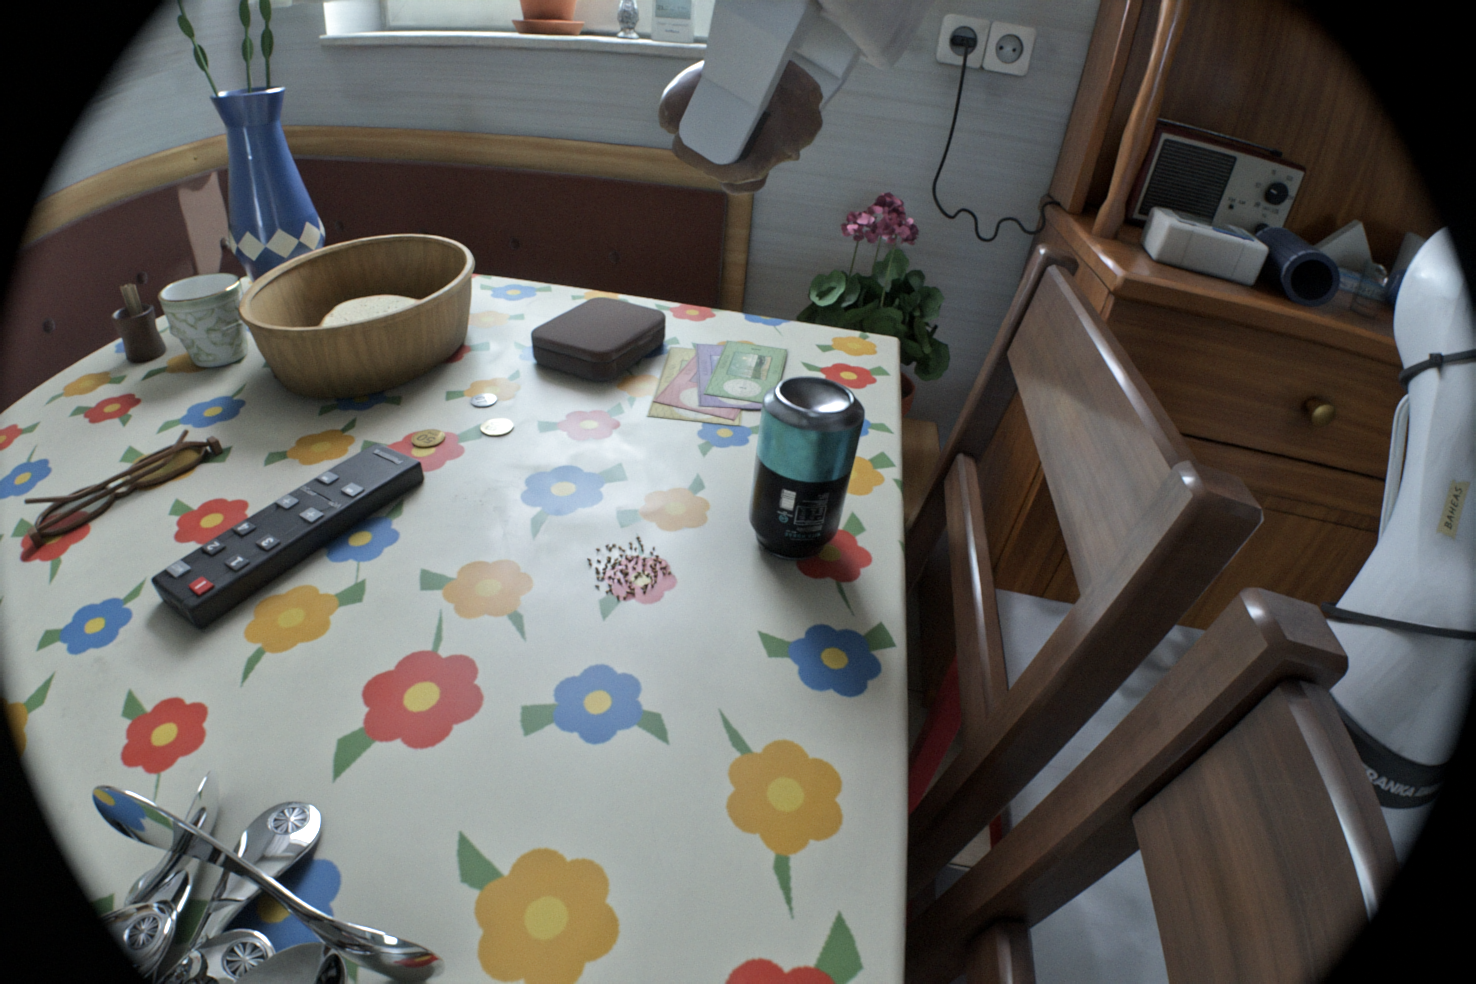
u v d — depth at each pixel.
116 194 0.879
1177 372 0.721
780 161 0.193
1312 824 0.146
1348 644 0.304
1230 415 0.735
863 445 0.525
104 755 0.254
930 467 1.073
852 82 0.968
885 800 0.284
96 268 0.863
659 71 1.008
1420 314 0.271
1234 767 0.180
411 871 0.240
